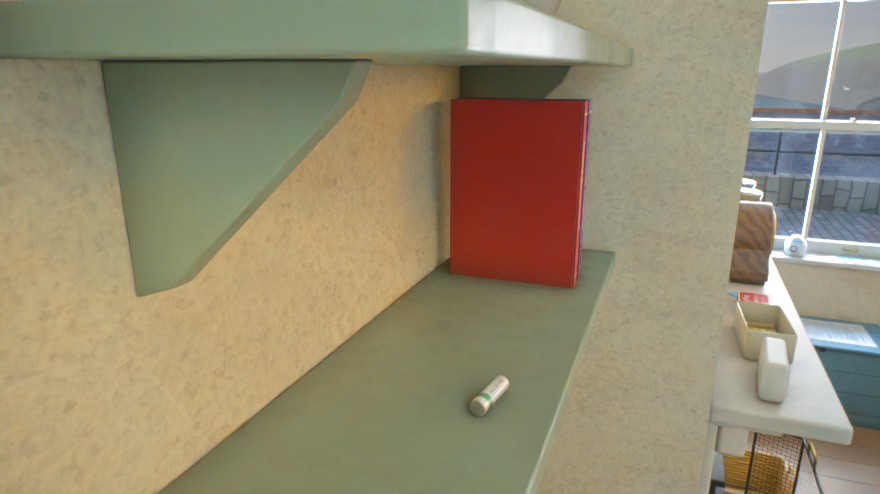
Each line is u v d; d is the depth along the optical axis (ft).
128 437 1.246
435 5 0.649
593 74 2.946
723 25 2.700
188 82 1.032
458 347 2.019
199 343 1.413
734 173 2.844
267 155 1.016
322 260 1.890
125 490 1.252
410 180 2.469
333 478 1.372
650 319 3.170
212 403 1.477
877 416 10.477
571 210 2.473
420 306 2.368
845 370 10.460
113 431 1.209
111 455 1.210
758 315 4.154
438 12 0.650
